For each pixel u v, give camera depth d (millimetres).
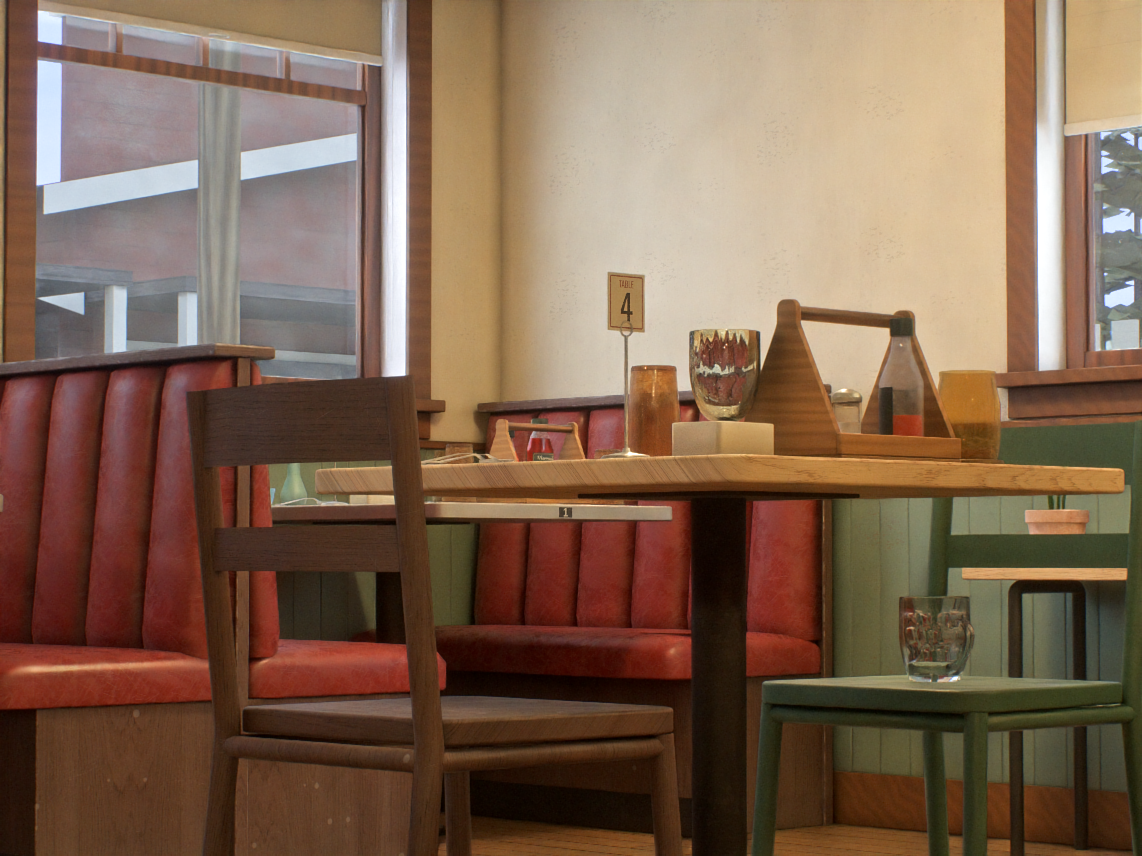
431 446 7258
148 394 5443
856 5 6583
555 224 7318
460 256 7369
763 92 6791
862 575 6507
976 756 3597
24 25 6421
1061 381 6052
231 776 3185
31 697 4970
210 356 5305
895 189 6476
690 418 6800
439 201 7324
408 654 2935
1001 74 6262
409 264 7225
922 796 6342
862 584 6506
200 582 5263
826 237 6627
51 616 5550
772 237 6753
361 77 7299
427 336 7259
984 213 6284
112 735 5101
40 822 4986
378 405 2948
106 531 5448
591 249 7215
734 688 3509
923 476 3243
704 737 3506
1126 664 3861
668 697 6264
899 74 6479
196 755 5232
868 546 6497
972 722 3604
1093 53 6162
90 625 5444
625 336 3270
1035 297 6159
